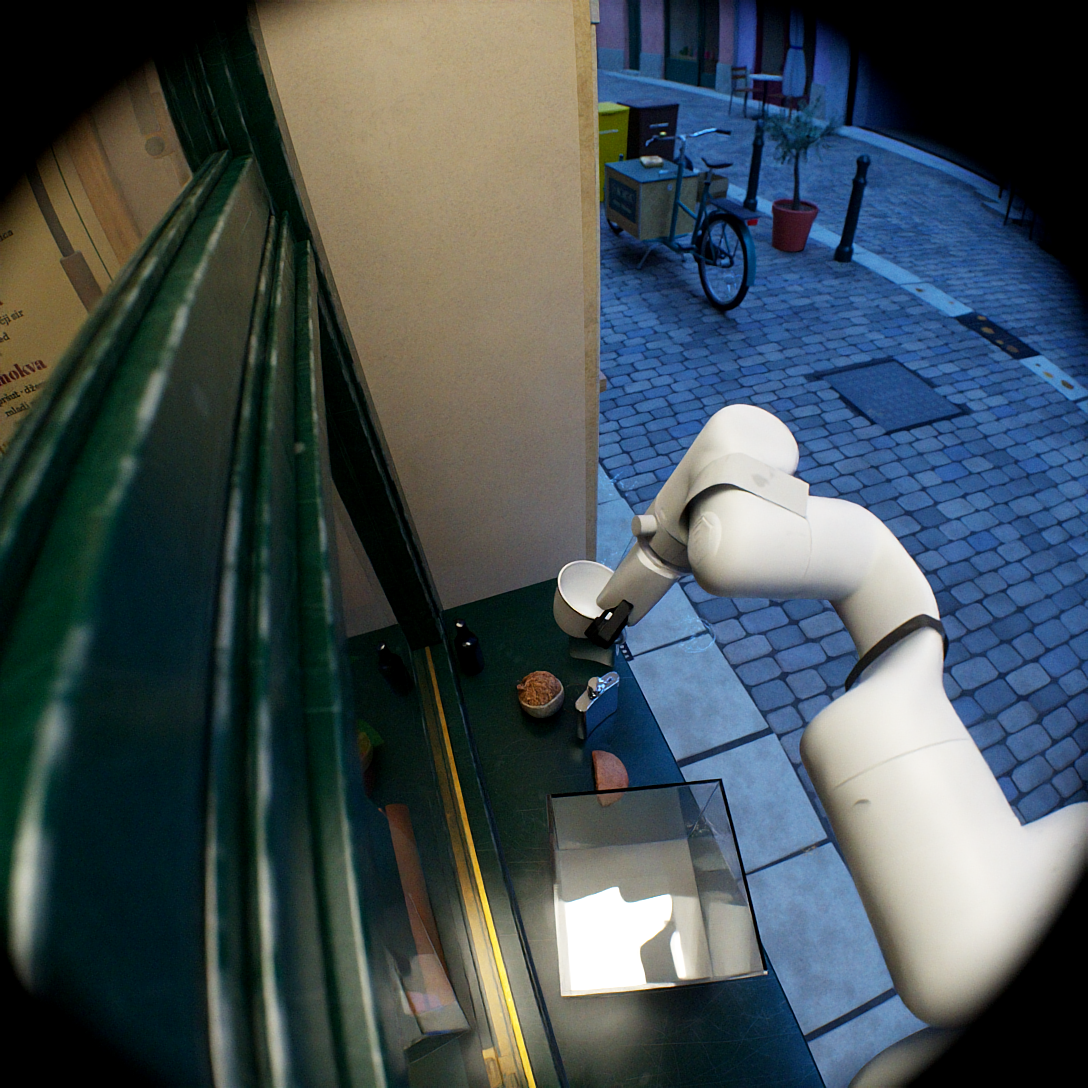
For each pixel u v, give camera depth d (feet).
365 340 2.498
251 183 1.242
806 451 9.459
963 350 11.199
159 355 0.543
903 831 0.758
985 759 5.808
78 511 0.384
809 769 0.954
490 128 2.000
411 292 2.398
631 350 12.164
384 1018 0.438
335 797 0.554
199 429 0.583
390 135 1.929
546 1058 1.964
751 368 11.292
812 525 1.165
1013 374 10.522
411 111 1.887
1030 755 5.742
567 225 2.360
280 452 0.822
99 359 0.501
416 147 1.984
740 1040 2.110
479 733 3.164
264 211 1.342
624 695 3.221
